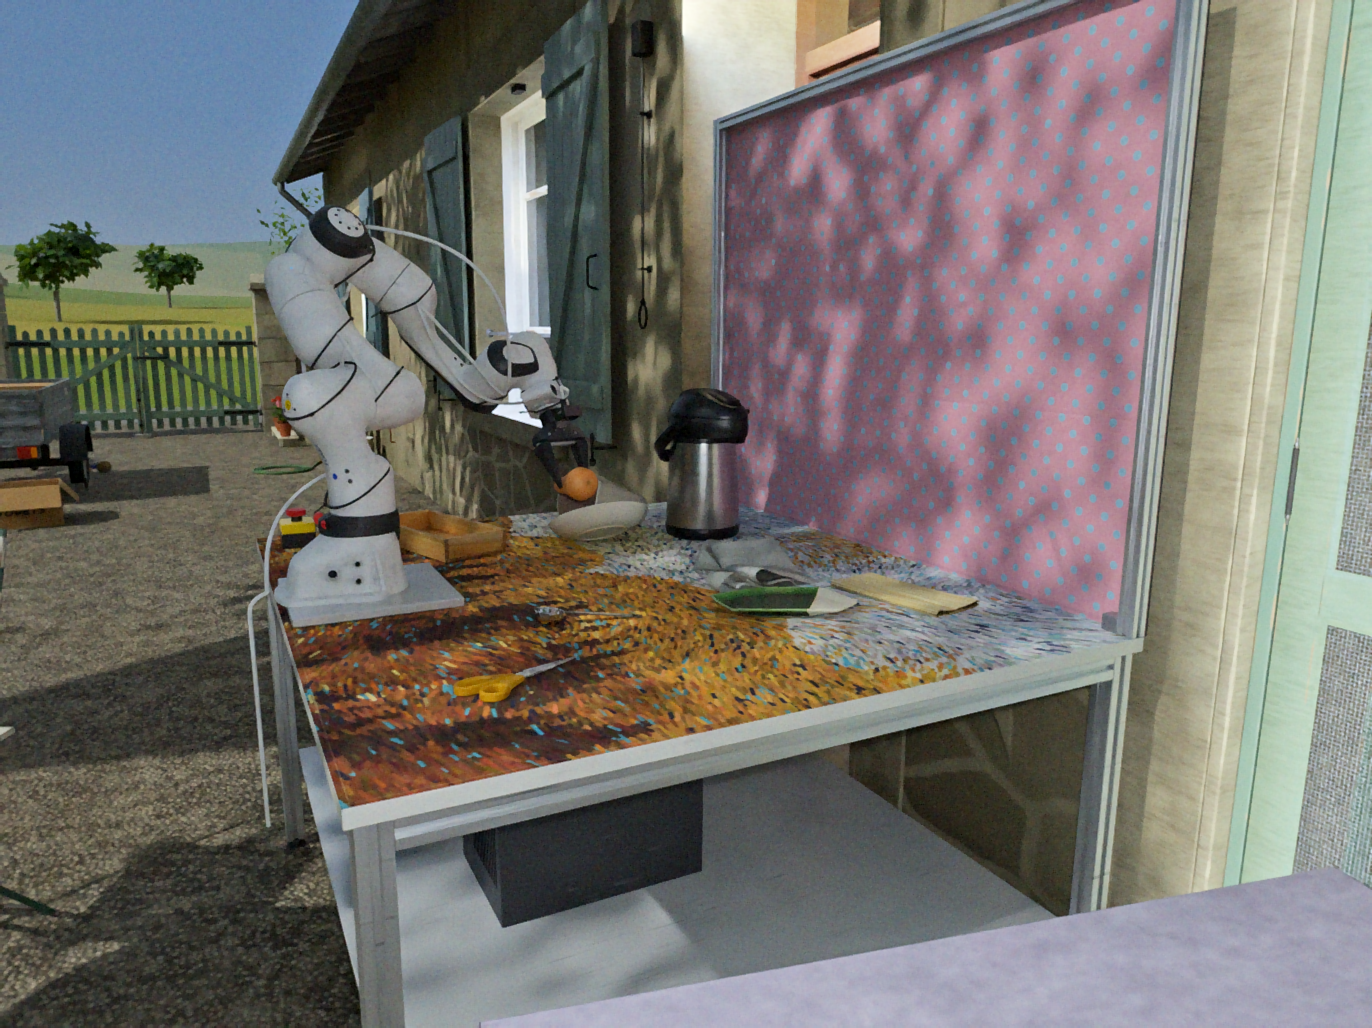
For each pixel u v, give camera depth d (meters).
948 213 1.784
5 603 4.194
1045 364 1.611
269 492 7.015
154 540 5.437
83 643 3.675
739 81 2.957
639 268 3.198
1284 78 1.309
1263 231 1.353
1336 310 1.313
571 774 1.054
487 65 4.676
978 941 0.589
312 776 2.112
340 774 1.014
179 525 5.847
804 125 2.166
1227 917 0.613
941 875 1.743
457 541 1.922
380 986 1.013
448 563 1.918
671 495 2.152
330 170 10.177
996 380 1.712
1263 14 1.327
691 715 1.175
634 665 1.347
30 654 3.549
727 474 2.124
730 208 2.487
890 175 1.920
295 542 2.039
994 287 1.698
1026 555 1.684
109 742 2.806
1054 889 1.824
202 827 2.335
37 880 2.106
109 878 2.113
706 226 2.992
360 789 0.982
